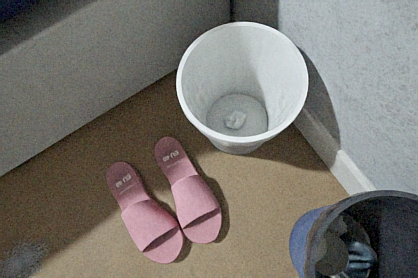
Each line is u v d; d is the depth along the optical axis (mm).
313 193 615
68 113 578
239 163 646
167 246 587
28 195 667
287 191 621
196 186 570
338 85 436
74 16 394
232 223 612
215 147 661
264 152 648
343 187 613
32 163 688
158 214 579
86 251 622
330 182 618
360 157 501
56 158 687
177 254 578
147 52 555
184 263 598
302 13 414
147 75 625
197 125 415
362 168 517
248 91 659
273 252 590
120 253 615
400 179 431
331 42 393
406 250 469
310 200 612
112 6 415
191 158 659
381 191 369
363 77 375
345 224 566
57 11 395
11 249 636
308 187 619
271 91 580
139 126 691
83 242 627
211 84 592
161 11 481
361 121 436
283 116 496
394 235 489
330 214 367
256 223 608
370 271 557
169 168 629
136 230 560
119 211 639
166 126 685
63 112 566
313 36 422
